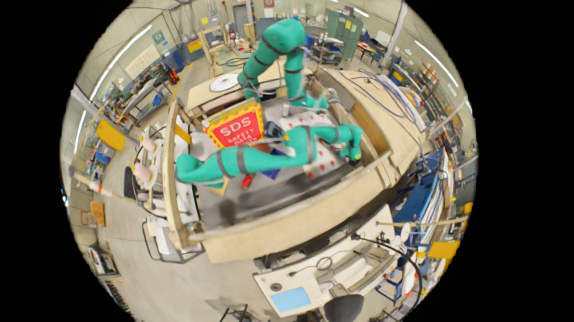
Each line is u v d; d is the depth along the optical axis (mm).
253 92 633
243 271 1058
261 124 599
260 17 2515
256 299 858
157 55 2126
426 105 1704
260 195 636
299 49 241
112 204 1340
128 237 1062
